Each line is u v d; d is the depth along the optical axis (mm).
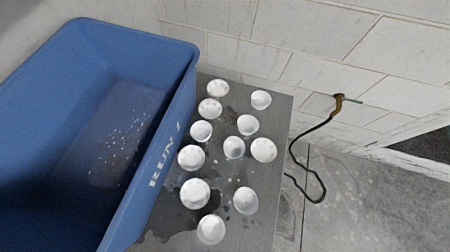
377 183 1326
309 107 1046
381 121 971
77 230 361
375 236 1175
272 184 448
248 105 548
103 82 511
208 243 389
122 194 421
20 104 340
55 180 430
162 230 397
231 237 396
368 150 1277
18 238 273
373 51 656
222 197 431
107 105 524
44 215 381
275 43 745
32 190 400
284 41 725
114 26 389
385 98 828
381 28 583
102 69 497
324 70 791
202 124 497
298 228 1181
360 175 1348
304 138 1397
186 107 419
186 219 408
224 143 457
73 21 391
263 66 874
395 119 927
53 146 420
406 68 675
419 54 619
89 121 497
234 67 939
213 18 728
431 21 531
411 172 1371
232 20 711
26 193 390
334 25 617
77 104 452
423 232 1195
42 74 362
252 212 391
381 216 1229
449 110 783
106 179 434
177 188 437
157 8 764
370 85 793
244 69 930
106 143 473
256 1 627
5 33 342
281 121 527
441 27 537
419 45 594
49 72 373
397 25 563
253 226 407
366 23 584
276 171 463
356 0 538
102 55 474
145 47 410
